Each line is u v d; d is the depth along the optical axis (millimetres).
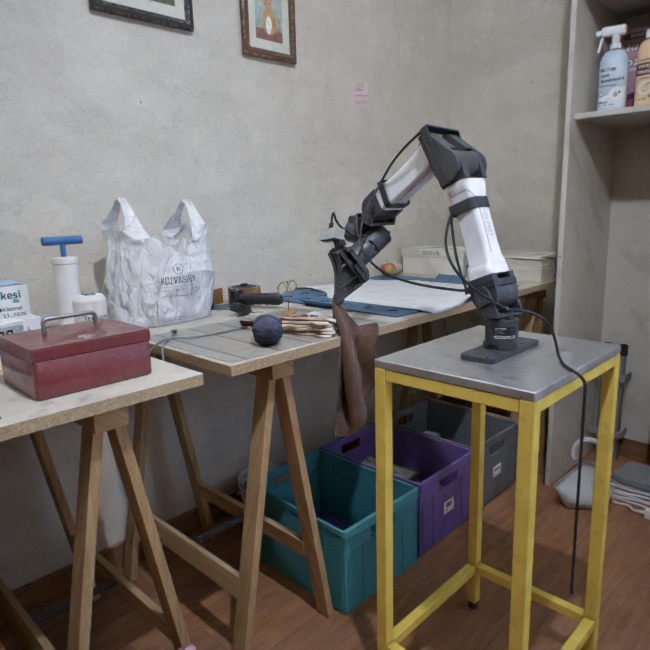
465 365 1042
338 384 1317
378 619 1217
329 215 2199
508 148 2514
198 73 1723
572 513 1955
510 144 2505
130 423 1704
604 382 1172
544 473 2247
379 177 2383
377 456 1141
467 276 2261
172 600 1122
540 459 2369
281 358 1185
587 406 2337
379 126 2344
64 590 1608
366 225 1400
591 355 1086
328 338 1299
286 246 2061
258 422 1257
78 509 997
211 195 1808
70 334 1003
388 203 1280
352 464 1828
